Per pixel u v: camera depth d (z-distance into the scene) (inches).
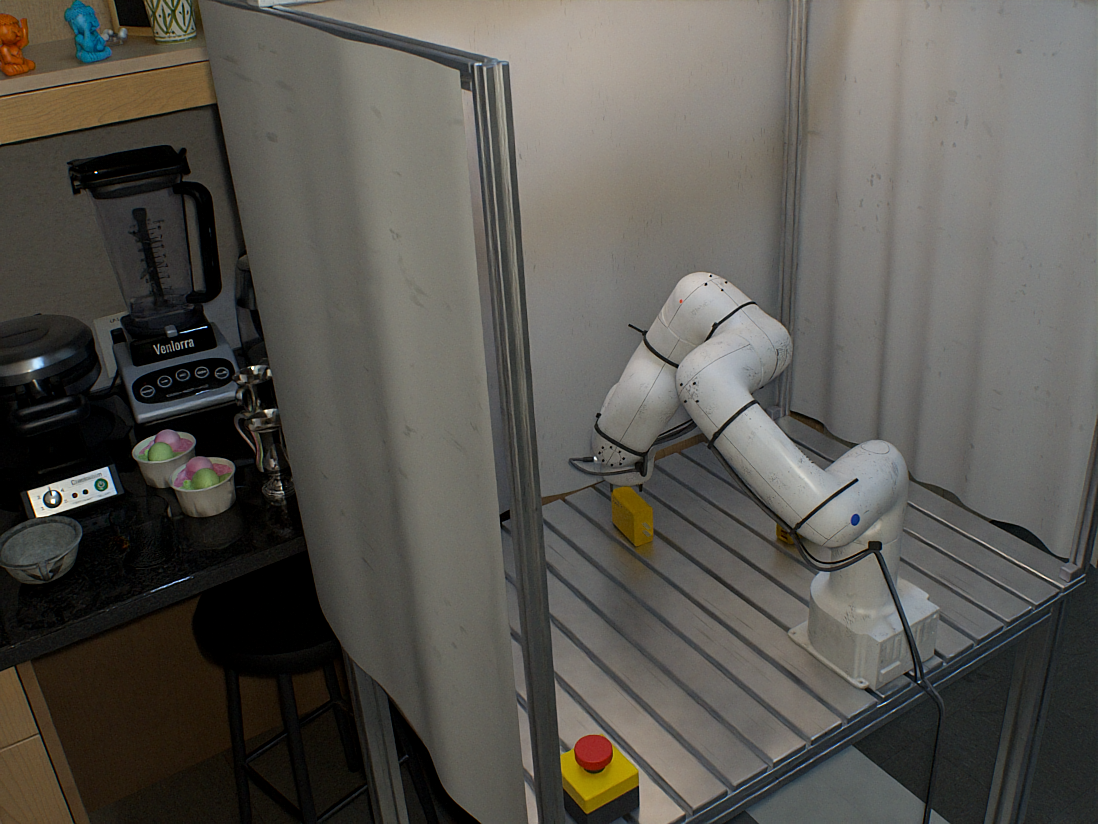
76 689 85.49
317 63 36.52
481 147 29.70
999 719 93.60
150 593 56.82
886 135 62.20
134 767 91.10
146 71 61.22
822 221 68.55
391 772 65.78
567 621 57.39
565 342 64.04
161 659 88.94
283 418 54.06
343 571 52.52
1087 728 91.97
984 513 63.46
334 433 47.77
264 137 43.49
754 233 69.29
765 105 65.92
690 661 54.11
